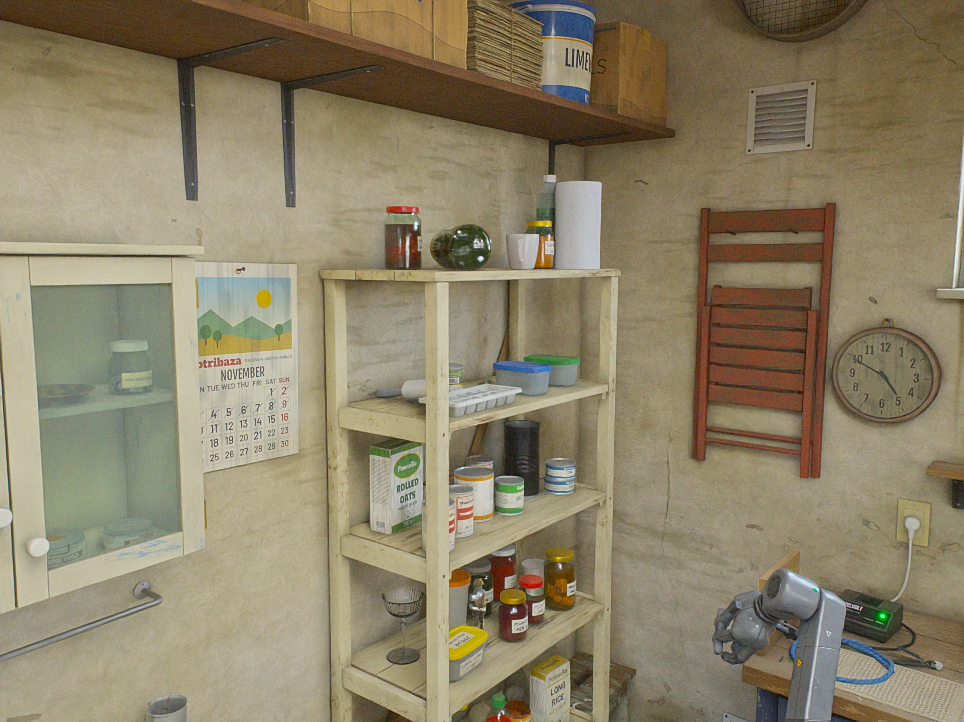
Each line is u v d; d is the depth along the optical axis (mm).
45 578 1194
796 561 2092
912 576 2213
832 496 2320
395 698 1841
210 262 1625
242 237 1685
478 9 1786
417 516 2003
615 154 2642
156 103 1518
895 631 2053
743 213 2383
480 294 2330
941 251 2097
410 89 1786
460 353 2279
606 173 2669
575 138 2488
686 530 2611
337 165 1872
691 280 2520
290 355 1800
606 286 2215
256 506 1767
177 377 1332
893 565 2239
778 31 2294
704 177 2464
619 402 2719
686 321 2543
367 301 1980
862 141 2186
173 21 1293
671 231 2546
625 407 2706
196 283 1345
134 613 1480
